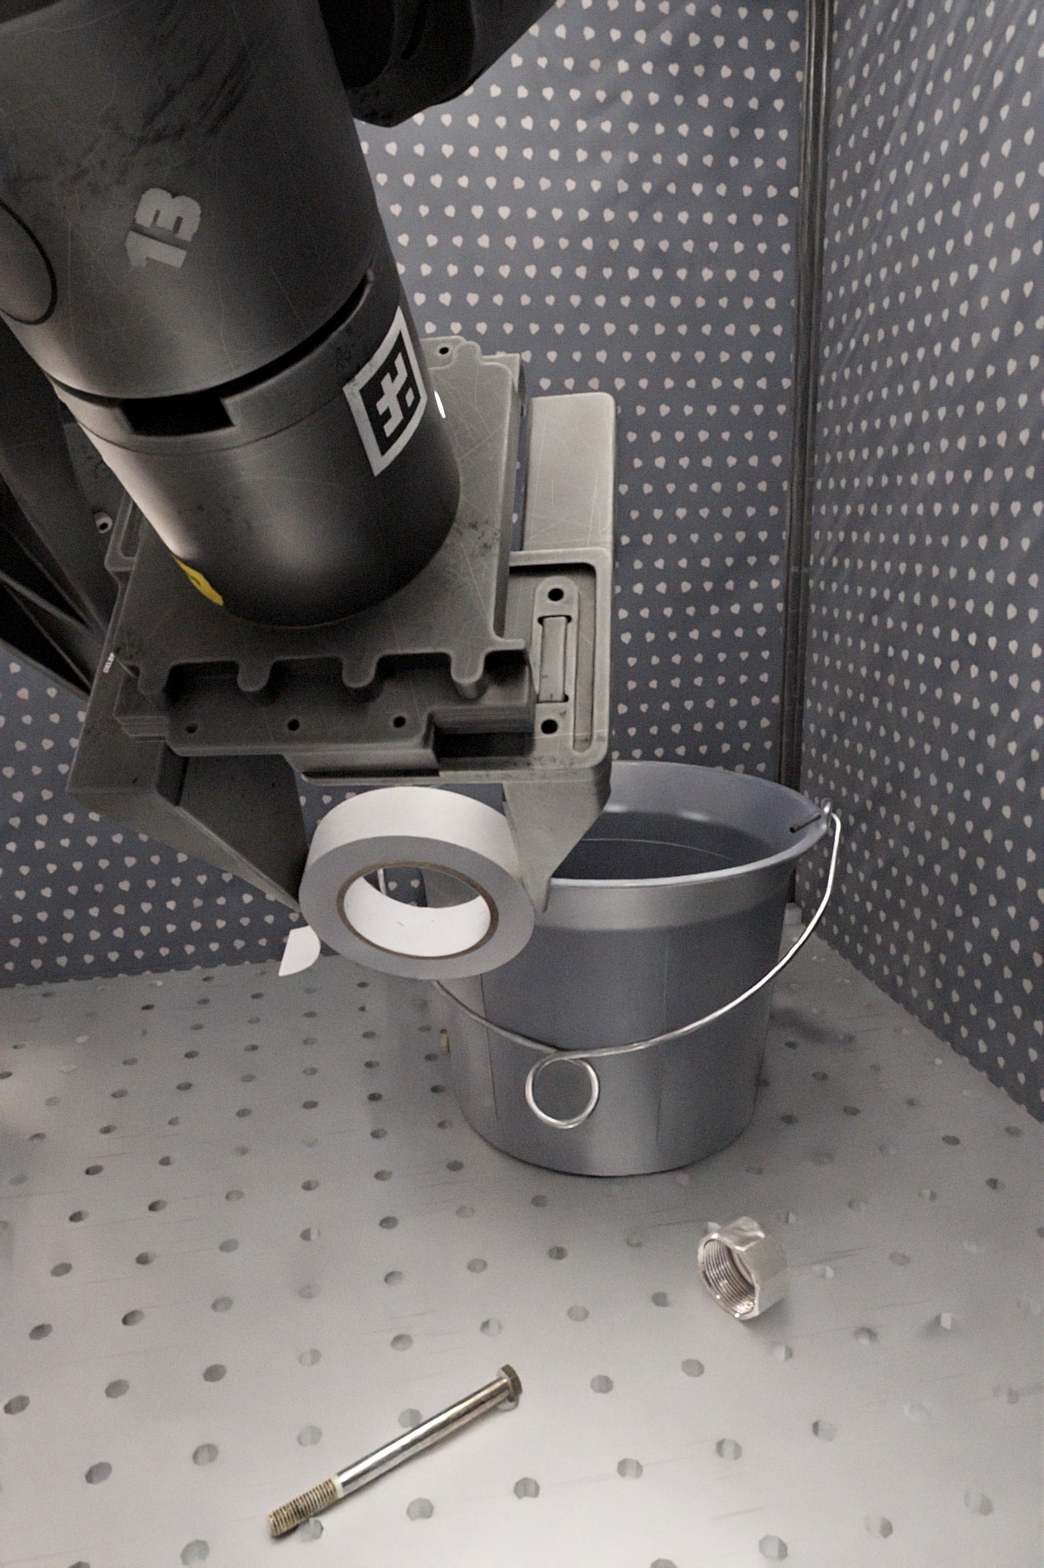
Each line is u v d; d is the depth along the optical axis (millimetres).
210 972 1041
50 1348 571
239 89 115
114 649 197
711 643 1067
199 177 118
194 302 130
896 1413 517
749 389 1011
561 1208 676
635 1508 471
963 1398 524
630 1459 497
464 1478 488
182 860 1019
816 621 1042
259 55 115
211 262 127
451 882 673
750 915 673
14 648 279
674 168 948
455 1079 781
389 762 194
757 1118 770
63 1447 509
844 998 953
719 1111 716
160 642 195
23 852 988
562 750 191
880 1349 557
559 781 194
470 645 184
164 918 1030
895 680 905
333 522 170
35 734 964
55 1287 617
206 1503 478
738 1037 705
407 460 173
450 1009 745
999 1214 659
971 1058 833
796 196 974
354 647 188
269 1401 534
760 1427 511
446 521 193
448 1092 815
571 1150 703
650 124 935
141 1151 748
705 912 645
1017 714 748
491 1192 694
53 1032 926
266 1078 842
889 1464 489
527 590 211
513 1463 495
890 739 920
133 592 202
